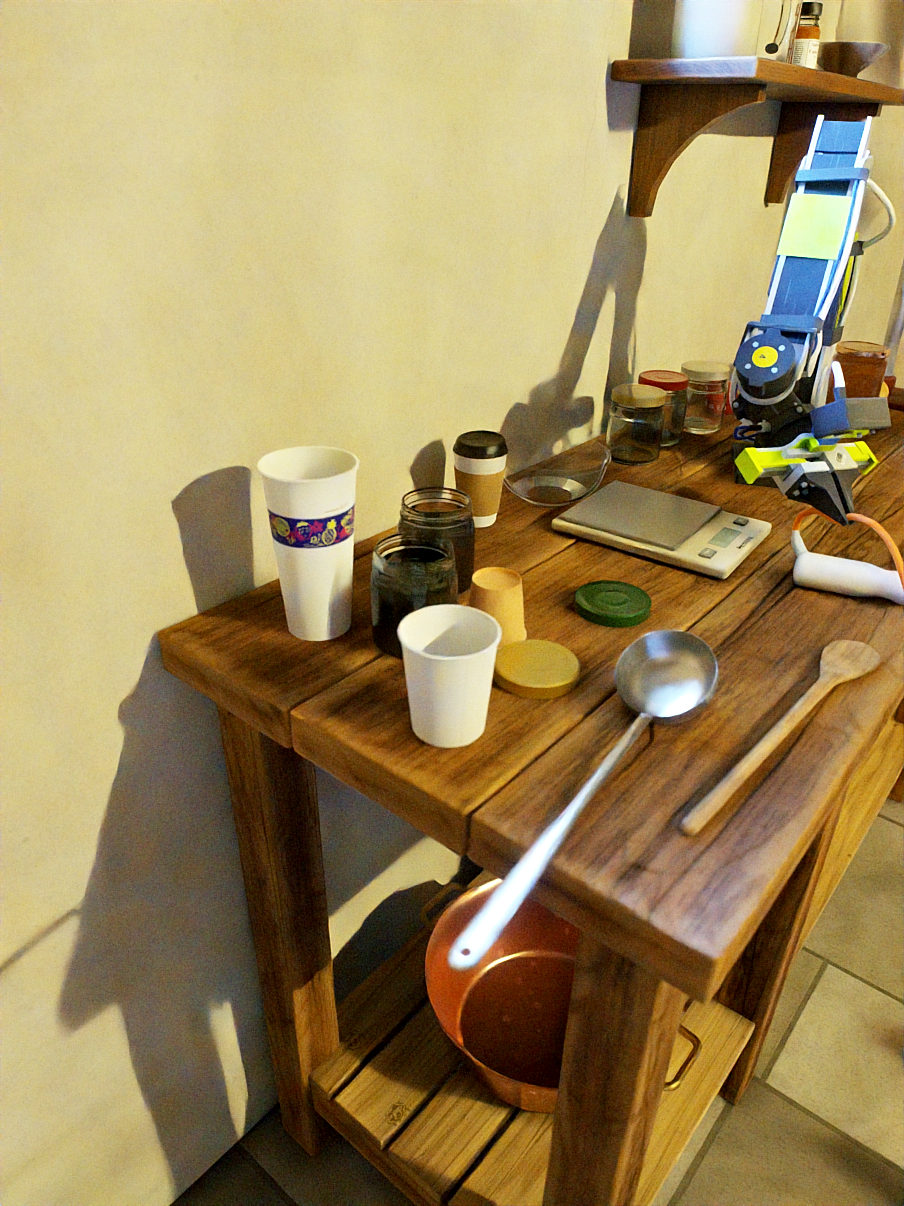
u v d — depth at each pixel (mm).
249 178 745
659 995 594
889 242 2300
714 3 1016
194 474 804
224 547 861
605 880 555
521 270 1087
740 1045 1168
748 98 1068
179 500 801
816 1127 1262
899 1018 1423
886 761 1711
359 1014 1205
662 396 1204
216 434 809
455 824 618
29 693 743
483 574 814
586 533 1003
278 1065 1157
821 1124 1266
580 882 556
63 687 768
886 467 1260
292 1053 1103
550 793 628
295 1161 1213
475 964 506
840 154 1007
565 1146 747
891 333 1531
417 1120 1073
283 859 929
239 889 1053
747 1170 1207
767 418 955
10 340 635
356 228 857
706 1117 1277
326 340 876
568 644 811
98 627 777
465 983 1239
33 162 605
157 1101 1062
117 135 645
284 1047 1114
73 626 756
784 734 678
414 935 1328
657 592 904
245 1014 1149
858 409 860
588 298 1229
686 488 1170
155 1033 1018
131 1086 1015
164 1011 1018
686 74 1024
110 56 621
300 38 737
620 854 576
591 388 1317
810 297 973
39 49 583
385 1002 1223
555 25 984
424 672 635
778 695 741
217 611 856
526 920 1285
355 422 947
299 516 737
